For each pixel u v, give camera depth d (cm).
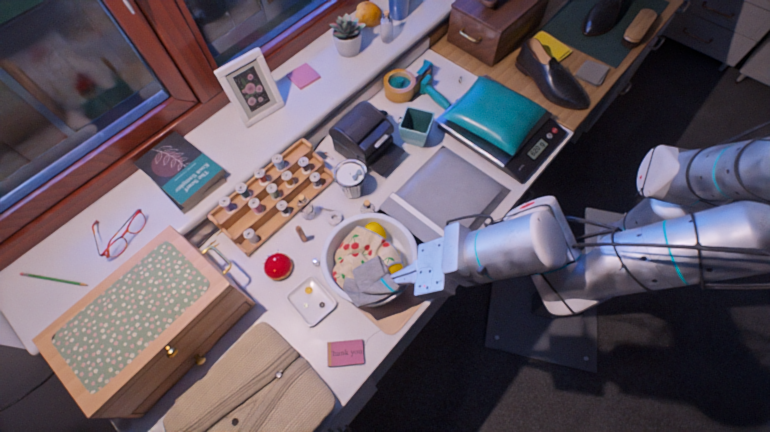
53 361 77.5
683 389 170.1
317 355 93.8
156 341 78.8
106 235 97.5
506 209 110.1
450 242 71.4
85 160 94.9
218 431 84.9
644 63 256.5
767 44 219.6
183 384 91.6
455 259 68.8
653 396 169.2
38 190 91.3
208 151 108.3
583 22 141.9
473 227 105.1
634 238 62.2
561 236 64.5
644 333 180.9
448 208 104.1
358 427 166.5
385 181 115.1
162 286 83.1
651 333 180.8
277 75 120.6
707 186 71.0
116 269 85.9
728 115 235.9
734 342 178.2
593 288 66.4
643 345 178.6
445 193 106.3
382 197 112.7
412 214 102.5
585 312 184.4
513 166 112.9
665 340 179.3
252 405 85.6
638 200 211.7
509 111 113.6
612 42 138.1
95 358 77.0
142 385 80.6
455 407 169.1
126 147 100.6
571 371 174.4
